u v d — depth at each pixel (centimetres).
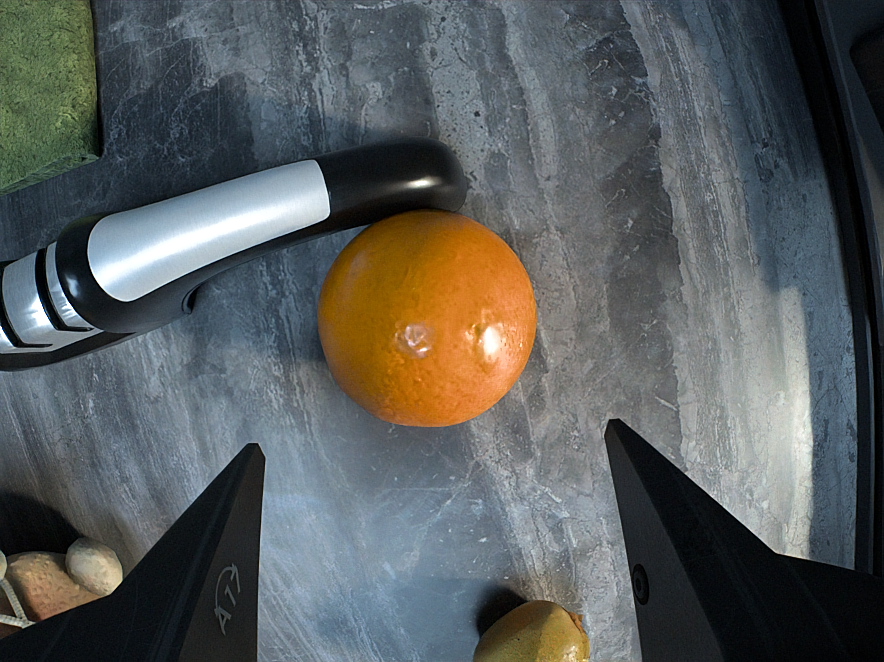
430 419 15.0
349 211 15.0
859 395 22.1
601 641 22.7
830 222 21.4
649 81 20.3
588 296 21.0
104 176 19.3
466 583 21.9
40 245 19.4
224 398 20.5
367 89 19.7
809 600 5.6
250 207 14.0
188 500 20.9
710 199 20.9
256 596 8.9
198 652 6.2
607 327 21.2
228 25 19.0
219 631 7.0
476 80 19.9
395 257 13.8
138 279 14.0
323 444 20.9
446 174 16.1
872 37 15.9
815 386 22.1
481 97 20.0
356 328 13.8
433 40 19.6
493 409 21.2
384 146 15.2
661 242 21.0
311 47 19.4
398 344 13.4
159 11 18.7
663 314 21.3
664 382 21.5
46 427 20.2
